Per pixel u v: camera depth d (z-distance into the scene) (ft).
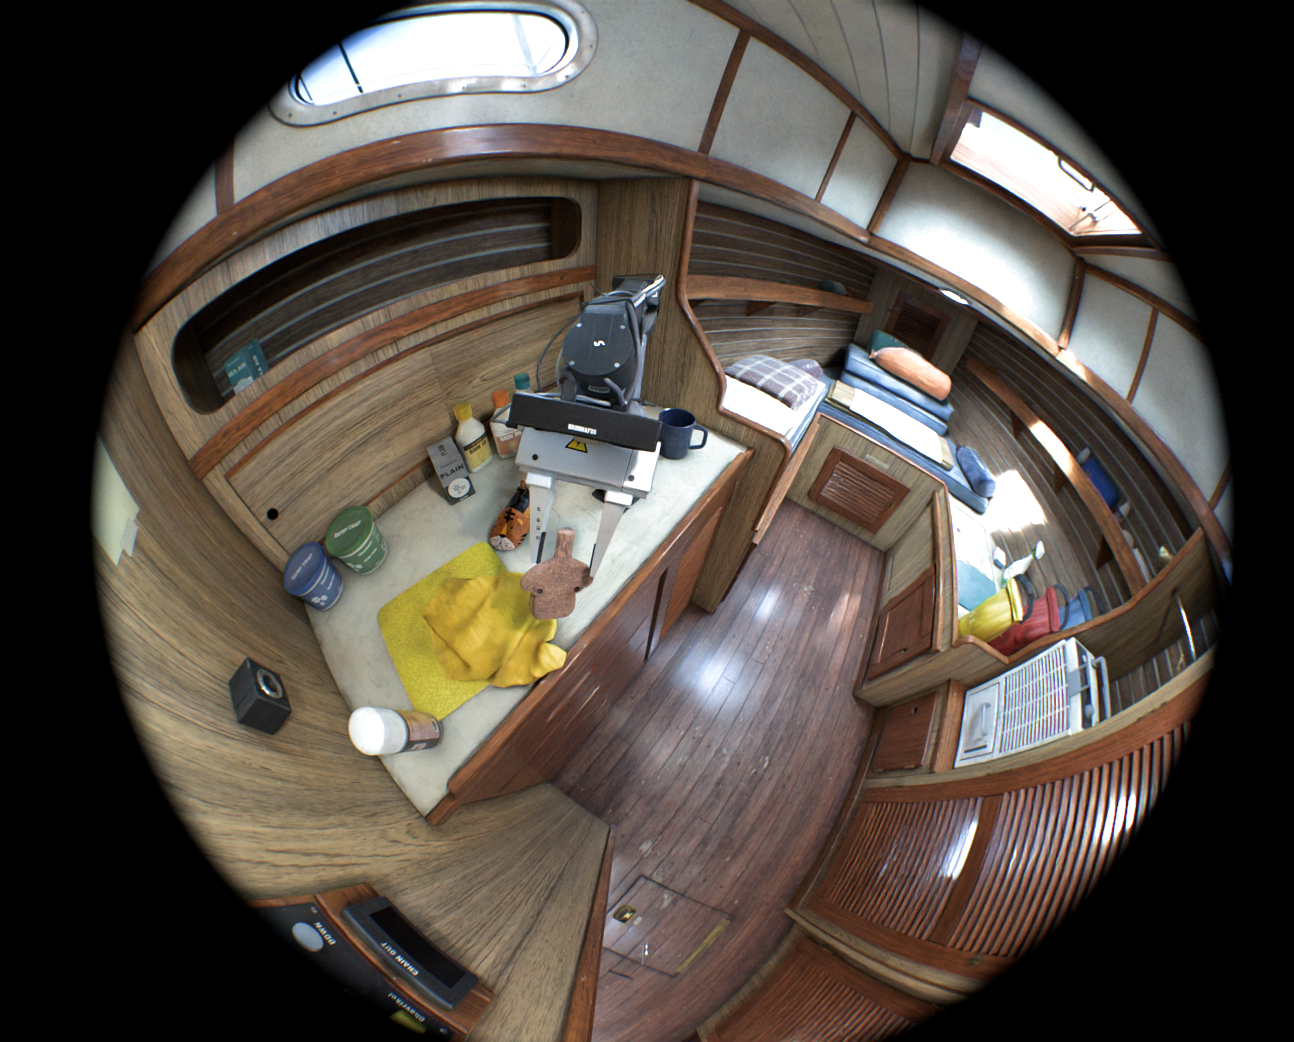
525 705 1.110
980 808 1.062
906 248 2.362
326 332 1.428
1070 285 1.109
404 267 1.594
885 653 3.599
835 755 3.262
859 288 5.251
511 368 2.226
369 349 1.181
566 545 0.973
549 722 1.553
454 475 1.753
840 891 1.535
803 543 5.637
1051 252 1.072
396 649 1.218
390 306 1.166
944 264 2.219
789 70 0.718
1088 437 1.896
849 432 4.800
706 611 4.616
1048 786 0.605
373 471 1.582
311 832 0.233
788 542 5.618
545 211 2.007
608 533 1.015
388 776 0.816
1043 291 1.470
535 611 1.043
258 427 0.770
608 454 0.995
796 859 2.331
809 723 3.580
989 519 3.893
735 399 2.987
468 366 1.894
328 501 1.346
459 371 1.853
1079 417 2.047
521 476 2.099
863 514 5.480
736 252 3.400
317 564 1.146
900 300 5.071
